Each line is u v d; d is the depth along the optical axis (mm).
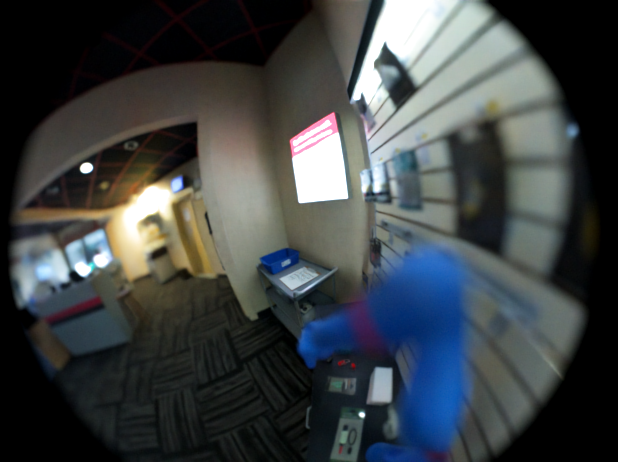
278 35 510
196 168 2137
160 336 1033
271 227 1583
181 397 403
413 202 248
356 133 672
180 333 1199
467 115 79
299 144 992
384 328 95
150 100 451
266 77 1042
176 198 2365
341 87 582
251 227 1448
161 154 1371
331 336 180
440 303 59
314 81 685
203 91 767
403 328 78
